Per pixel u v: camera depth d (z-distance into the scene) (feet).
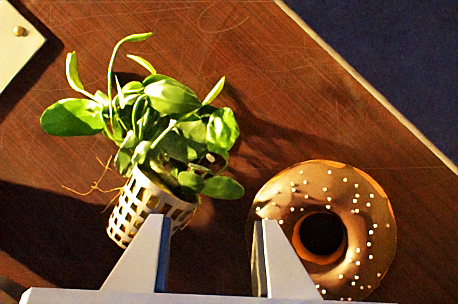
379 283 2.005
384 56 1.236
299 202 1.971
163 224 0.728
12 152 2.215
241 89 2.105
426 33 1.224
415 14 1.224
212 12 2.100
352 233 1.963
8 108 2.207
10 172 2.221
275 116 2.098
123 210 2.021
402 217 2.070
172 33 2.120
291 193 1.975
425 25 1.223
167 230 0.720
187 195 2.027
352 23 1.240
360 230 1.949
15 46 2.177
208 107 2.101
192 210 2.035
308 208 1.980
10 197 2.227
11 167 2.220
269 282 0.649
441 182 2.048
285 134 2.098
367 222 1.945
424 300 2.080
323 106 2.077
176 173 2.142
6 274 2.248
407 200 2.065
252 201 2.126
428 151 2.047
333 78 2.067
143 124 2.010
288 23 2.073
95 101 2.168
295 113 2.089
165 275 0.665
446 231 2.057
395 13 1.229
